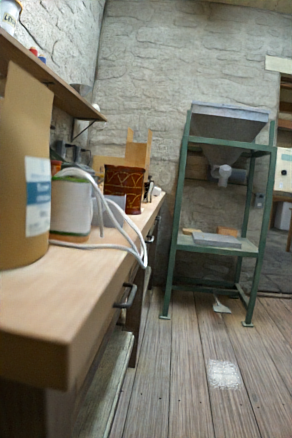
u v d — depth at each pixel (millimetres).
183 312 2329
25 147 316
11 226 306
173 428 1102
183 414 1195
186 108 2680
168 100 2694
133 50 2670
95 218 646
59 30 1780
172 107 2698
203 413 1205
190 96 2672
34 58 1067
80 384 370
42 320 214
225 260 2777
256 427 1107
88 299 265
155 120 2716
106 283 312
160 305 2426
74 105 1859
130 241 488
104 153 2787
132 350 1517
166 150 2733
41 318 217
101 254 422
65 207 452
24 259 326
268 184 2037
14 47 929
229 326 2125
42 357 193
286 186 2025
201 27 2597
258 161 2670
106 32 2677
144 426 1103
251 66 2595
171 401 1282
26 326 201
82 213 471
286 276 3538
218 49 2601
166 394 1330
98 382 1064
